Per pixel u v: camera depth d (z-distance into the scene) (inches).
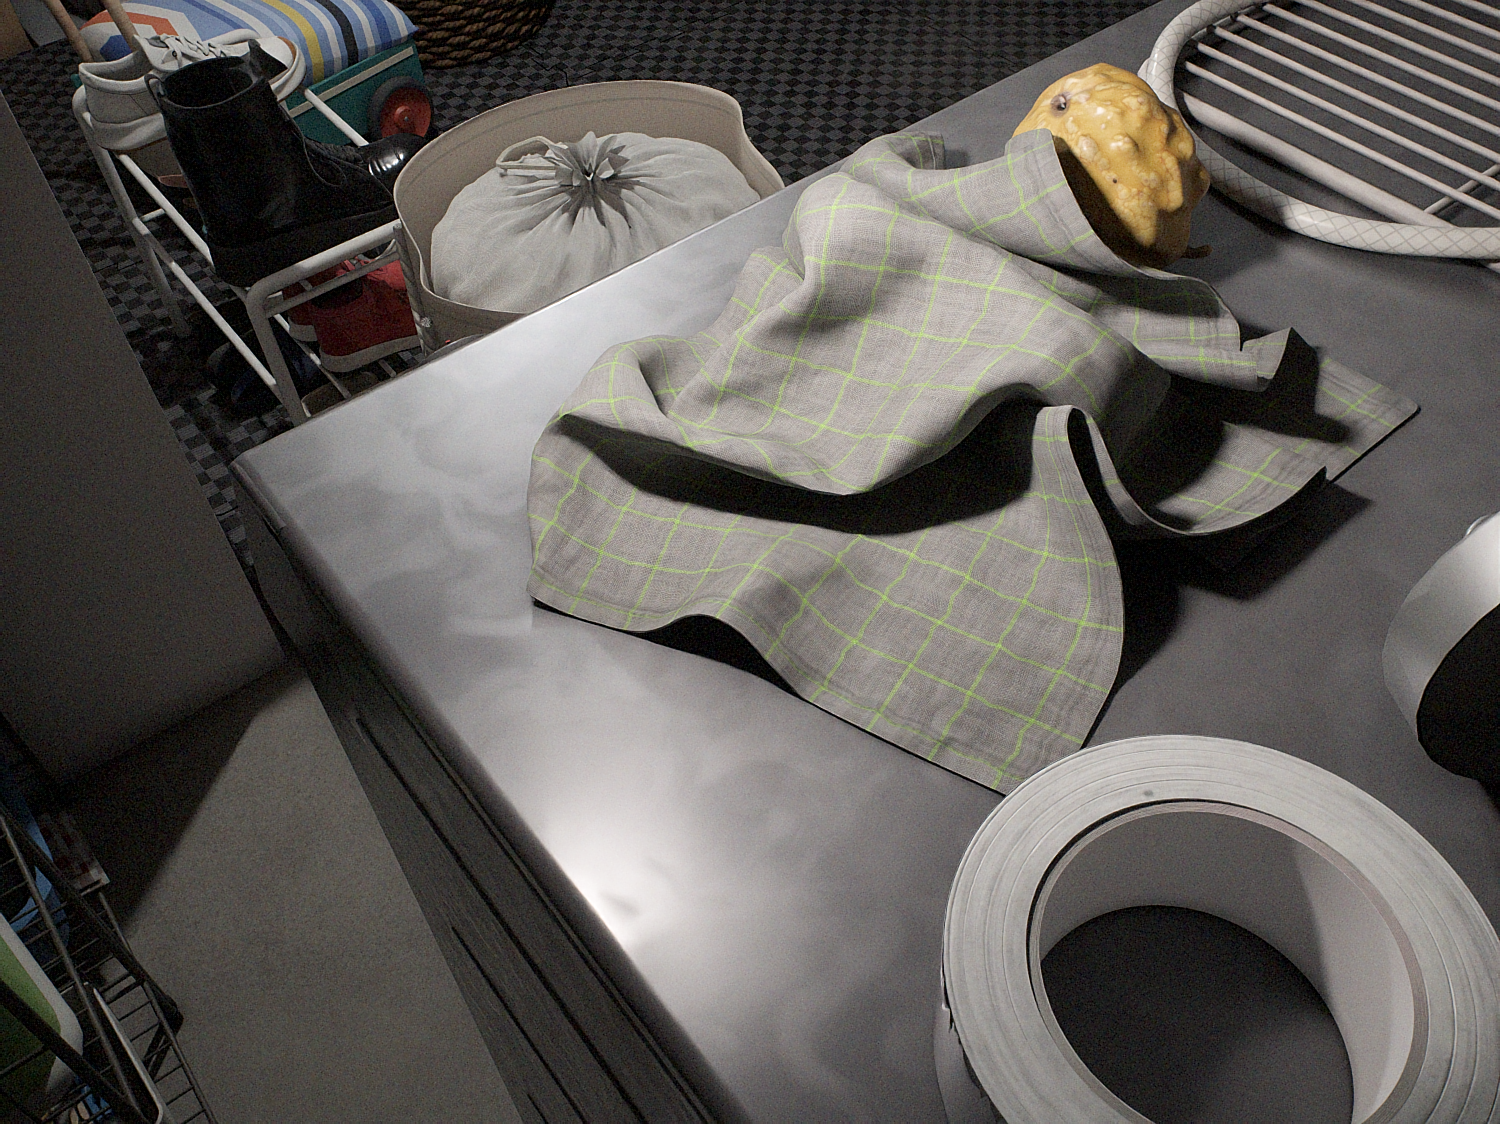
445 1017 54.43
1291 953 13.58
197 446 75.50
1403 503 17.61
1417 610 13.21
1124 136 18.89
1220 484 17.47
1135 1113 11.03
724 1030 13.54
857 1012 13.59
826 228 17.24
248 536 21.80
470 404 19.76
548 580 17.20
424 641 16.94
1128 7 101.44
